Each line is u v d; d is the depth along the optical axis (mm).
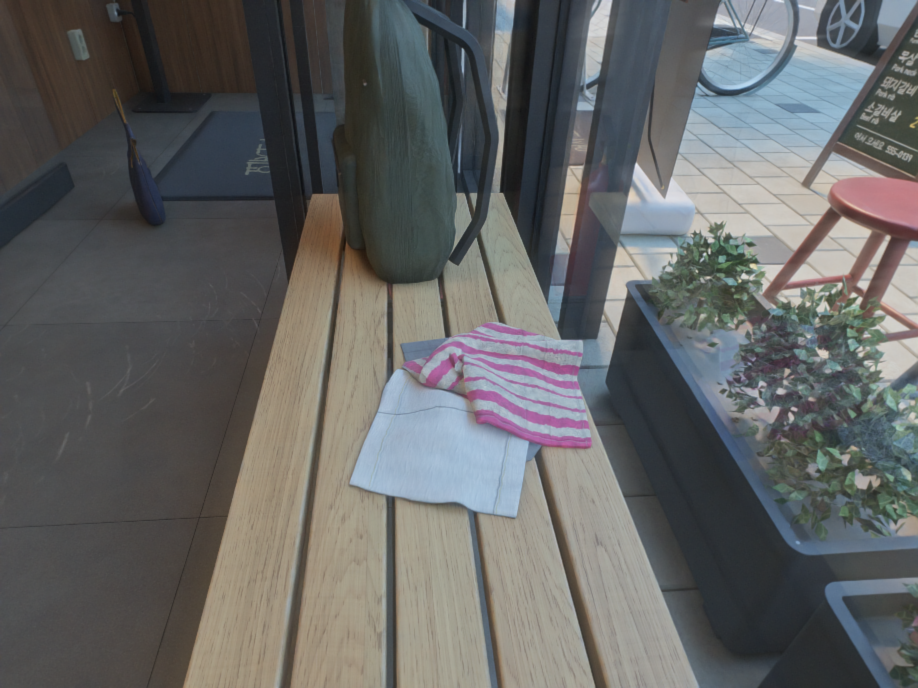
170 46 3296
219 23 3250
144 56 3314
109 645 898
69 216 2081
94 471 1167
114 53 3127
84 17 2833
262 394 701
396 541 546
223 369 1432
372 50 718
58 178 2161
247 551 532
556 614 493
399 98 737
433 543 544
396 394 694
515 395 674
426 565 526
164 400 1337
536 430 652
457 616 489
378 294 888
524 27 1156
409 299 879
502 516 571
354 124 804
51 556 1015
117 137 2772
